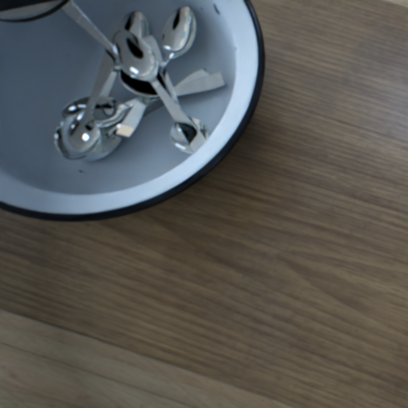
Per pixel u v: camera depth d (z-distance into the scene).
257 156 0.596
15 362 1.585
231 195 0.584
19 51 0.613
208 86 0.606
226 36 0.601
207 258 0.566
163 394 1.555
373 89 0.616
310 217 0.577
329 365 0.536
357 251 0.566
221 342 0.543
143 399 1.553
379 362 0.536
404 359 0.537
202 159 0.523
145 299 0.556
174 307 0.553
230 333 0.546
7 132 0.591
